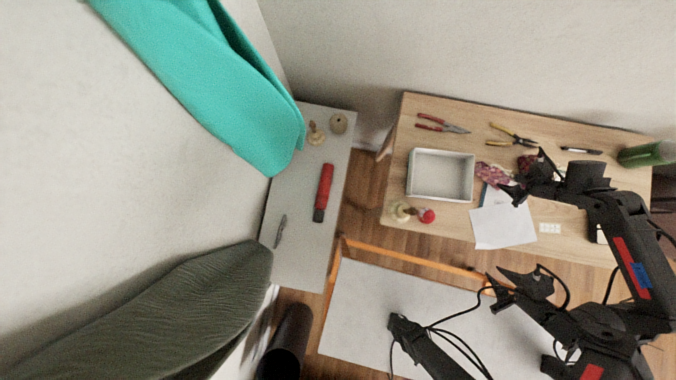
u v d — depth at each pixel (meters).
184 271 0.411
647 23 0.427
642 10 0.407
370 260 1.451
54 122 0.222
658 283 0.400
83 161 0.252
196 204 0.466
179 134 0.384
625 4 0.403
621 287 1.438
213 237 0.557
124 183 0.305
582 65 0.546
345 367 1.388
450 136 0.748
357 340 0.666
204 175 0.474
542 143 0.746
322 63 0.728
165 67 0.275
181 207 0.424
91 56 0.241
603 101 0.654
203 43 0.255
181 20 0.226
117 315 0.282
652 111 0.656
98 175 0.271
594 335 0.370
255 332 1.125
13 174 0.201
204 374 0.313
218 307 0.383
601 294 1.433
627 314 0.431
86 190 0.261
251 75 0.317
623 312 0.437
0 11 0.177
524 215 0.722
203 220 0.502
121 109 0.282
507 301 0.517
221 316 0.365
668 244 0.991
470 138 0.748
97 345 0.238
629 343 0.343
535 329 0.670
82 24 0.229
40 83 0.207
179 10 0.219
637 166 0.706
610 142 0.747
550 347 0.665
